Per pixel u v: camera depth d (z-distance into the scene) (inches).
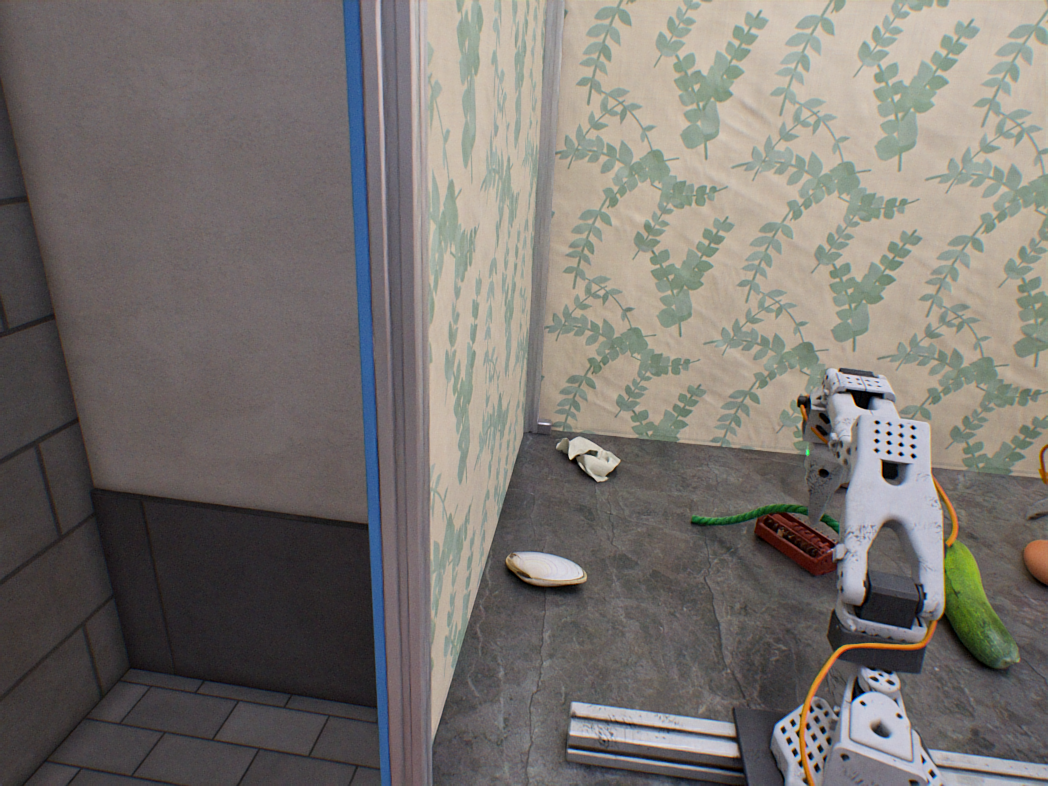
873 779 15.96
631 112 33.51
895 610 17.95
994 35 30.54
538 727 21.13
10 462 44.99
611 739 19.50
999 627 24.27
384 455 12.29
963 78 31.32
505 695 22.21
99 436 50.79
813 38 31.41
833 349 36.84
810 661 24.31
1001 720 22.32
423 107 10.42
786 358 37.34
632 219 35.47
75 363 48.61
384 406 11.90
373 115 10.06
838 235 34.58
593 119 33.84
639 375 38.72
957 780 18.81
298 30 37.94
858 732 16.37
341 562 51.25
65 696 52.01
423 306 11.63
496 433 28.14
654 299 36.95
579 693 22.44
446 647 21.19
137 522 52.69
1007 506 35.13
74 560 51.46
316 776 50.73
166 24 38.84
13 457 45.17
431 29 13.15
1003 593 28.48
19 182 43.46
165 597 55.32
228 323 45.59
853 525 18.83
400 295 11.13
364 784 50.34
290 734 53.94
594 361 38.72
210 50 39.04
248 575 53.11
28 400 45.87
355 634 53.83
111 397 49.28
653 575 28.37
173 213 43.17
